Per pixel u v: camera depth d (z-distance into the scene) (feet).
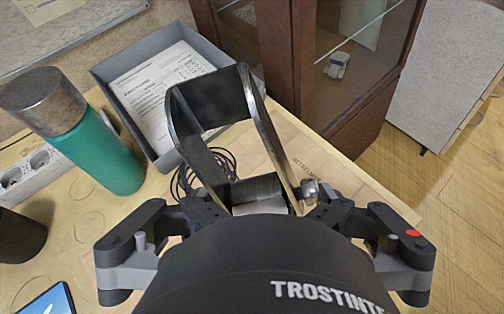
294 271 0.171
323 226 0.259
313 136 1.714
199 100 0.518
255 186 0.605
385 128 4.651
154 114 1.875
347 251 0.228
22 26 1.596
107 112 1.948
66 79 1.039
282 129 1.742
